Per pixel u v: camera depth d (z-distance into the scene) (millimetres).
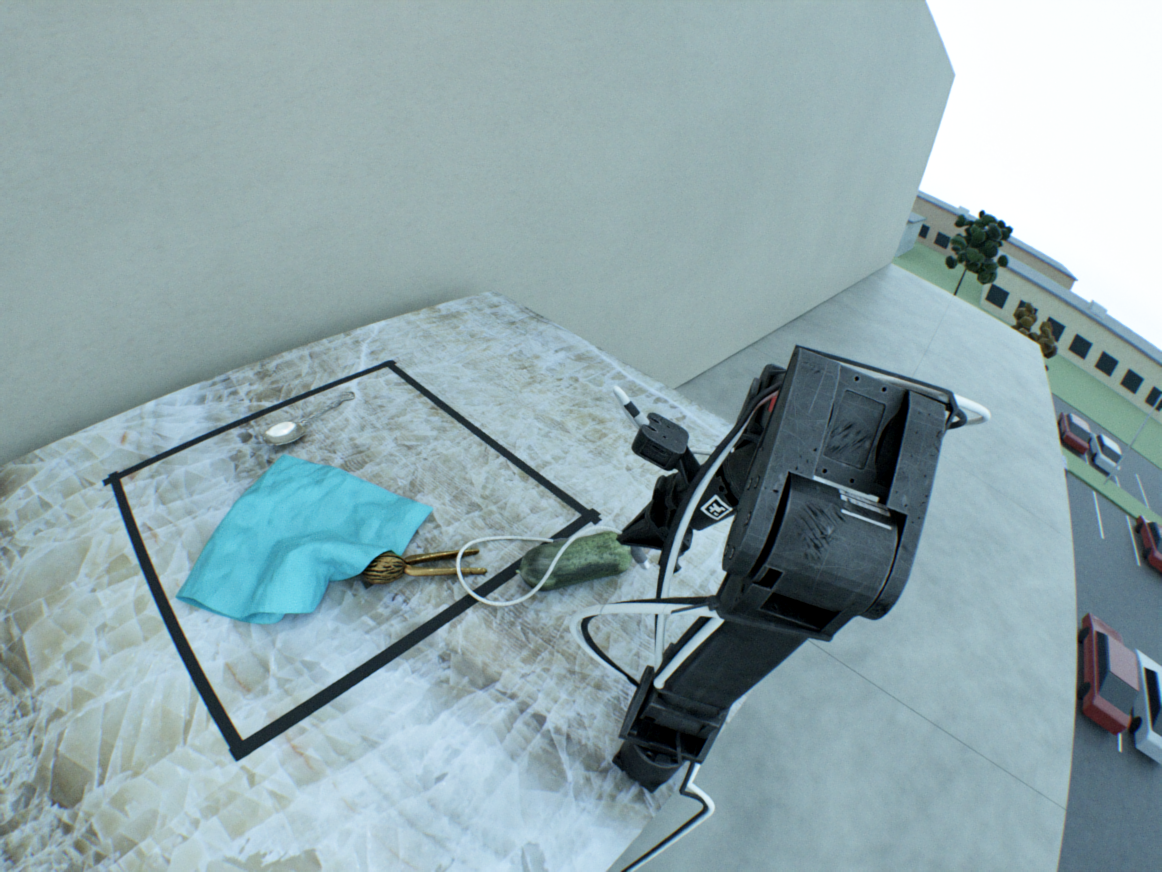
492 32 982
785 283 3337
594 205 1561
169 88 601
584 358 1134
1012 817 1166
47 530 540
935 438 248
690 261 2200
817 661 1616
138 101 574
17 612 441
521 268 1474
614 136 1456
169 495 649
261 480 688
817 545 243
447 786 457
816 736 1398
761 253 2765
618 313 1983
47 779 325
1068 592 2043
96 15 449
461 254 1285
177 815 357
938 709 1496
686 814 1185
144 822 339
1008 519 2436
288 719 470
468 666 567
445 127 1048
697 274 2310
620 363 1144
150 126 611
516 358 1087
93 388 738
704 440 980
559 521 764
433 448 835
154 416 761
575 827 446
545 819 448
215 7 576
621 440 936
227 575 568
